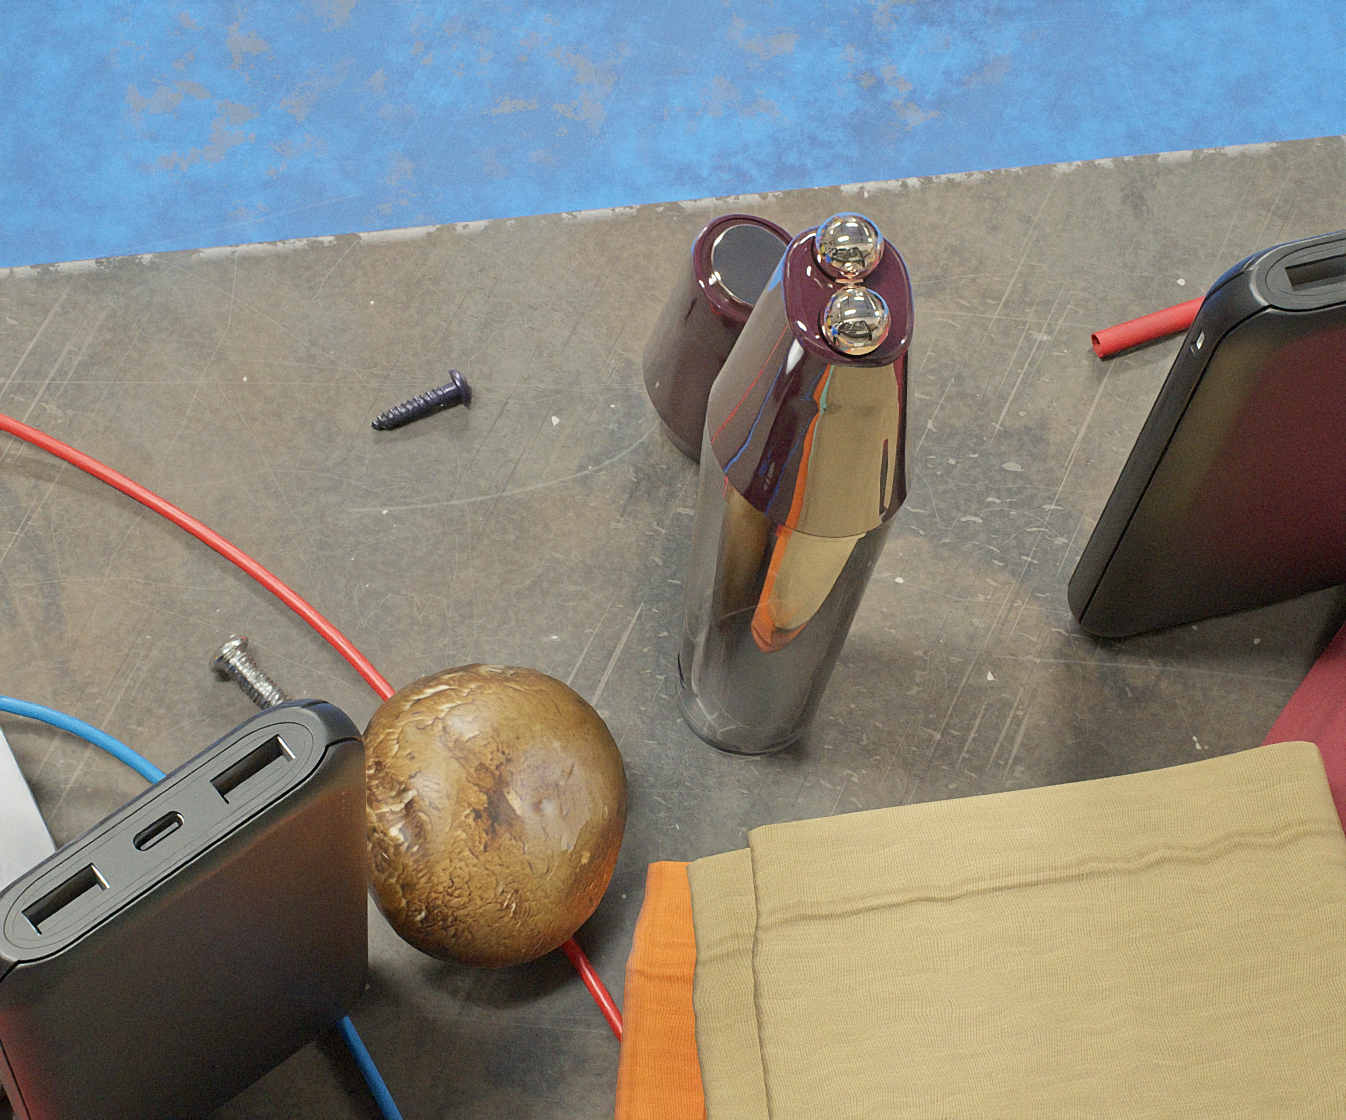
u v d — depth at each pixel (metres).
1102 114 1.741
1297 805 0.695
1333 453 0.660
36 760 0.710
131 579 0.726
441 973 0.700
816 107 1.731
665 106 1.726
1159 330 0.759
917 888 0.687
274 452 0.739
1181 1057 0.678
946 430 0.752
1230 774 0.700
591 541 0.737
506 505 0.738
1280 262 0.601
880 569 0.739
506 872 0.666
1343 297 0.599
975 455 0.750
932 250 0.768
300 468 0.738
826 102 1.733
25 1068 0.578
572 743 0.681
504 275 0.758
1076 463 0.751
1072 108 1.741
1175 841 0.694
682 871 0.705
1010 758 0.725
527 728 0.675
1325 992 0.681
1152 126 1.741
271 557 0.730
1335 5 1.774
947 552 0.741
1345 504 0.689
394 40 1.729
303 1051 0.692
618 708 0.723
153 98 1.707
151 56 1.716
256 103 1.710
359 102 1.715
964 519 0.745
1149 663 0.735
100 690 0.717
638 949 0.699
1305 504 0.683
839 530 0.602
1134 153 1.734
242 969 0.607
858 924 0.683
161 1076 0.629
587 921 0.706
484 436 0.744
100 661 0.719
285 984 0.635
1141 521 0.675
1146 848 0.694
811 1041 0.674
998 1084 0.673
